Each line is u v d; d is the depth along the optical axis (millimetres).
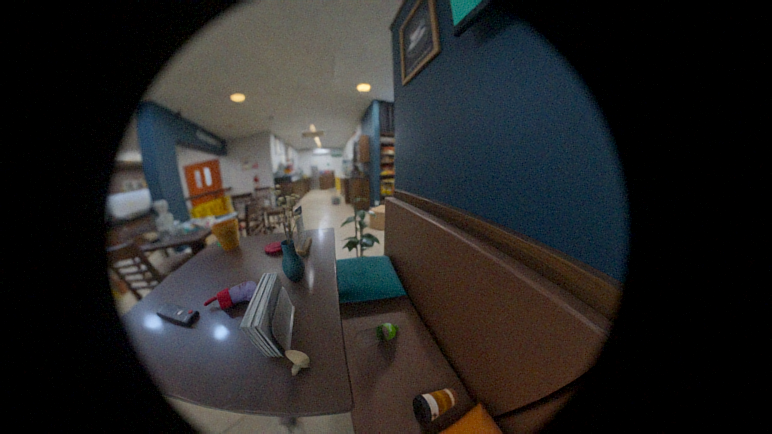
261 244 639
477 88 293
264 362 187
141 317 155
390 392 323
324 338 255
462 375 332
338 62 1399
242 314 277
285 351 211
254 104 2061
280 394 144
